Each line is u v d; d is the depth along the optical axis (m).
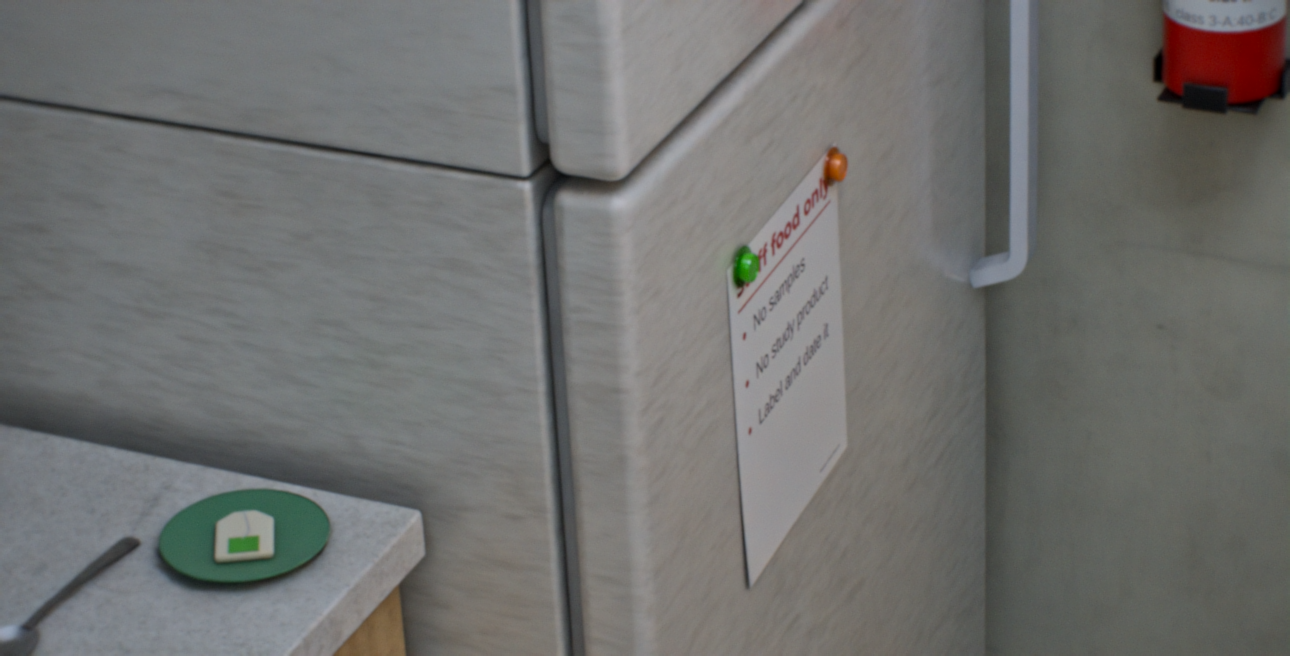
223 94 2.307
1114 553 3.221
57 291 2.462
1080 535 3.228
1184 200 3.010
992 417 3.209
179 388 2.453
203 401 2.449
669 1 2.219
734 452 2.466
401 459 2.391
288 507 2.359
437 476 2.384
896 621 2.900
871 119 2.630
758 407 2.495
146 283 2.419
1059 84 3.011
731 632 2.521
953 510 3.005
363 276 2.328
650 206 2.244
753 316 2.455
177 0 2.286
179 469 2.429
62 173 2.406
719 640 2.500
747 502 2.503
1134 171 3.019
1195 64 2.809
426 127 2.244
